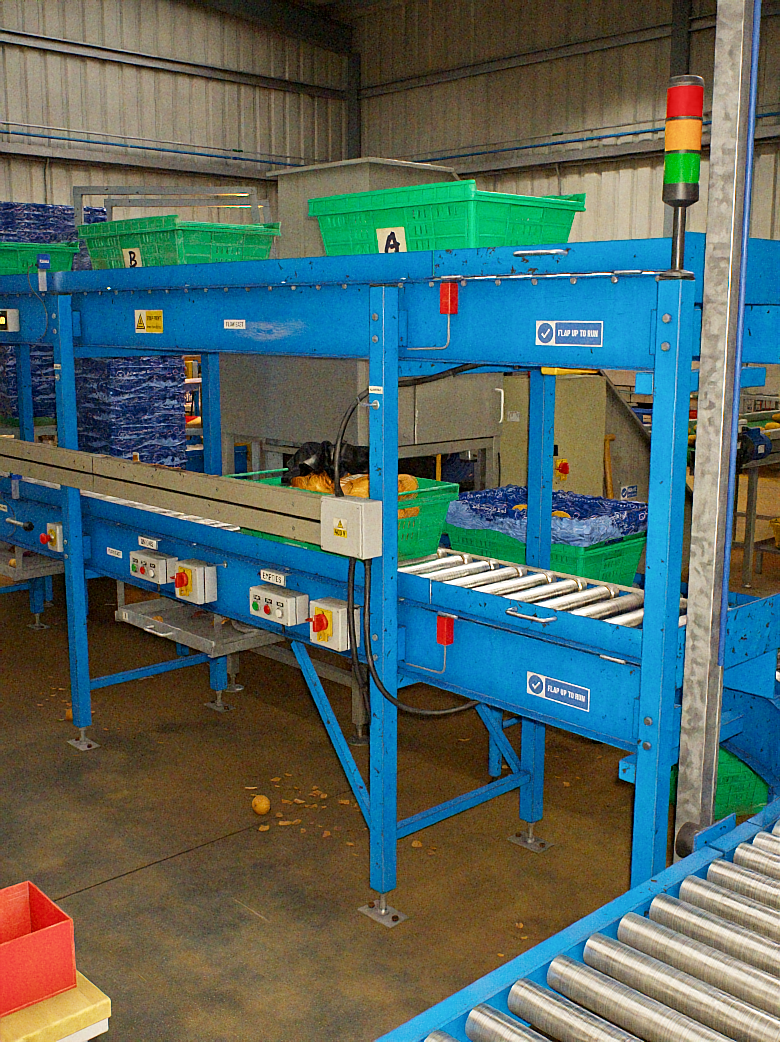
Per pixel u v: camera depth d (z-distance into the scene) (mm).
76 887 2977
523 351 2362
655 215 12431
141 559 3487
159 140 13712
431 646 2680
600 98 12792
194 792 3578
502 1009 1512
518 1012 1488
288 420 4048
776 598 2476
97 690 4544
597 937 1615
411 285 2579
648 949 1630
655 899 1728
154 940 2726
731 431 1891
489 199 2475
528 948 2695
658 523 2072
